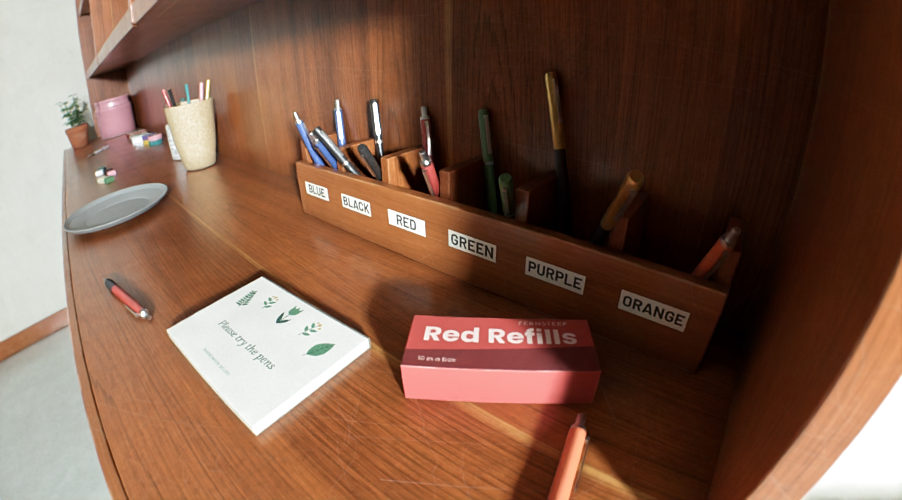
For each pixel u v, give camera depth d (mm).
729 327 294
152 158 879
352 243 434
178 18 510
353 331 291
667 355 262
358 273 380
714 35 223
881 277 71
